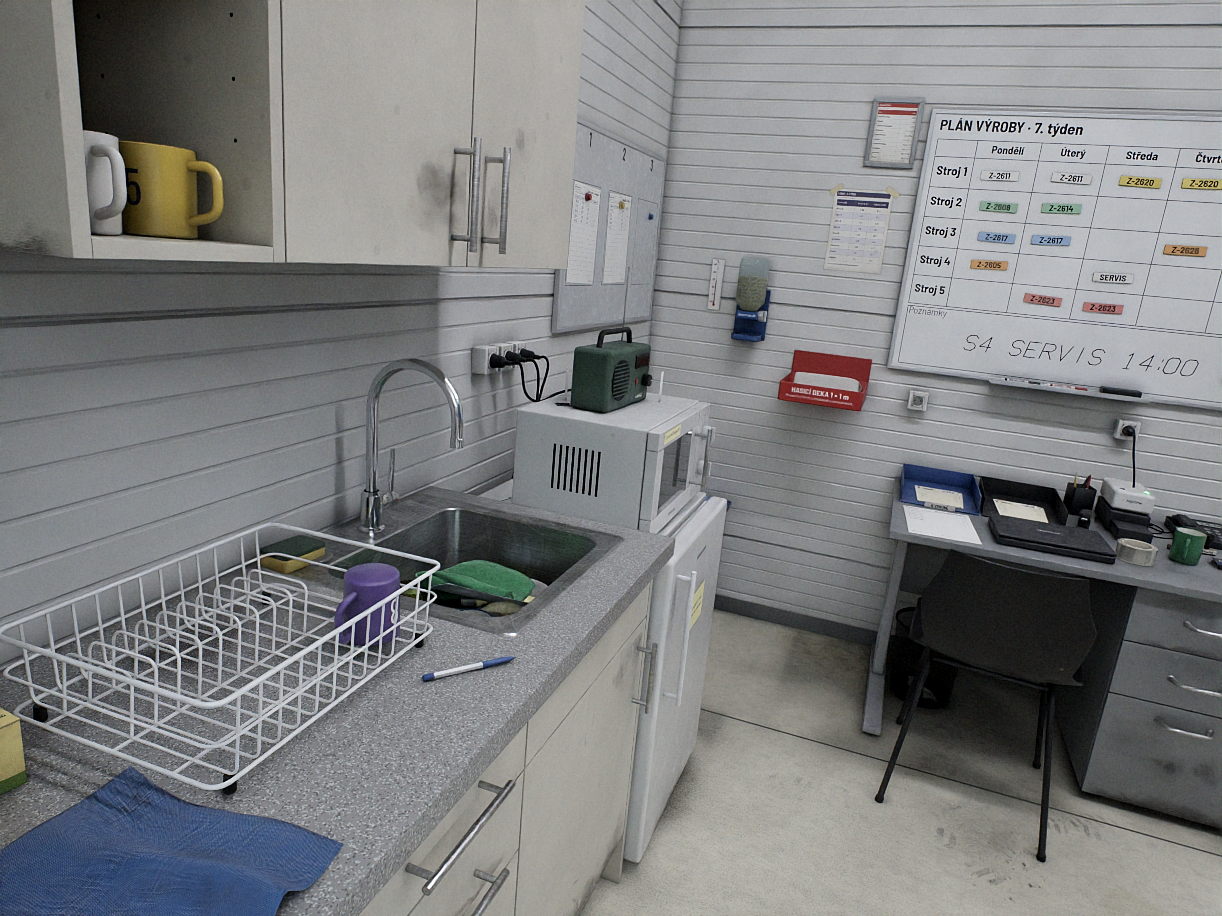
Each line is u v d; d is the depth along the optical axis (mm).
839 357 3041
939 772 2448
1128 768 2314
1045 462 2868
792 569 3289
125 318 1078
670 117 3067
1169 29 2484
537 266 1507
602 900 1850
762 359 3151
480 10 1185
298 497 1455
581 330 2589
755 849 2055
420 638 1119
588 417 1791
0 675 982
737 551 3361
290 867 728
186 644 1091
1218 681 2183
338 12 916
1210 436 2672
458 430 1434
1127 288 2655
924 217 2826
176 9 863
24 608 1010
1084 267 2686
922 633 2339
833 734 2597
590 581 1420
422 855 918
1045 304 2746
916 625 2378
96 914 663
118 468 1101
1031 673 2090
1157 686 2240
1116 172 2598
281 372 1361
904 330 2928
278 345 1348
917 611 2467
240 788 827
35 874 695
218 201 846
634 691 1730
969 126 2718
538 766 1236
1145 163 2566
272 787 832
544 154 1456
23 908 663
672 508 1921
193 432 1212
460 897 1040
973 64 2689
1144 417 2730
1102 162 2606
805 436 3154
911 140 2799
